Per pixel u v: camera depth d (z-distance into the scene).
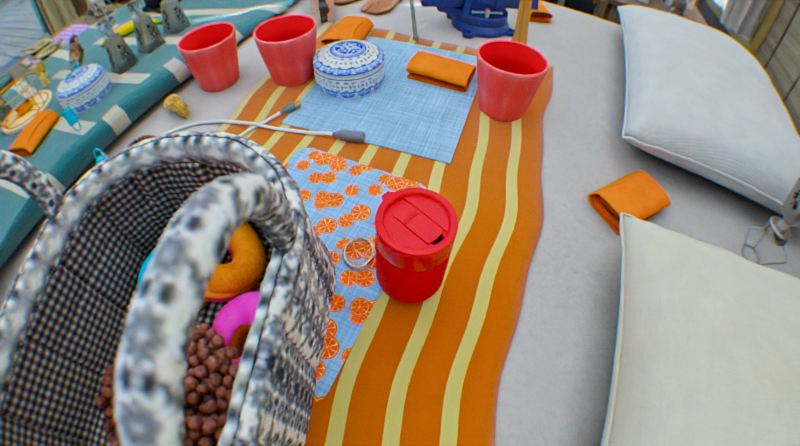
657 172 0.524
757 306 0.254
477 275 0.408
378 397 0.327
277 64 0.568
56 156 0.509
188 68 0.620
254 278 0.343
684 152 0.457
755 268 0.295
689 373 0.231
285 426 0.237
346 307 0.380
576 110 0.607
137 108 0.541
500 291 0.396
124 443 0.084
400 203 0.337
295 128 0.549
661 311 0.278
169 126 0.558
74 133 0.547
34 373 0.211
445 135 0.543
